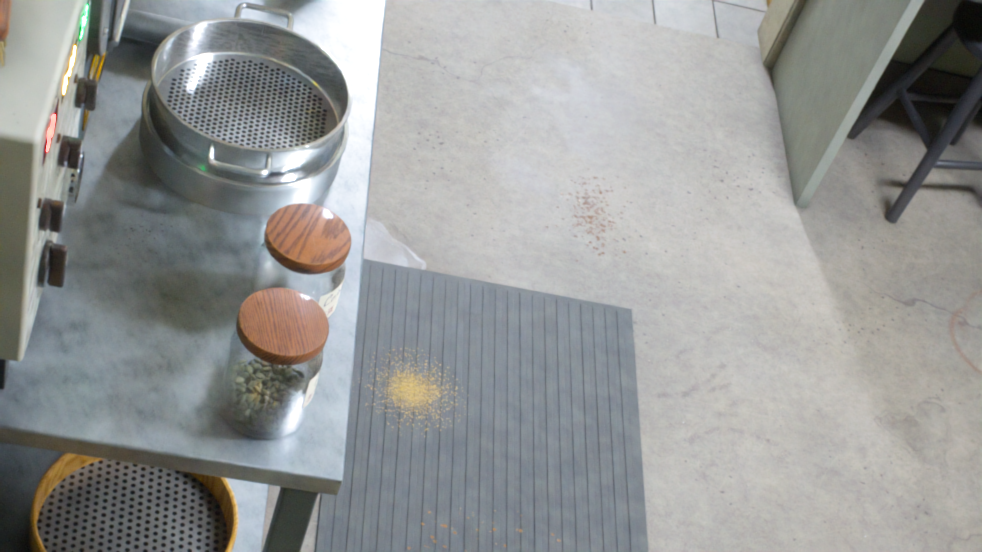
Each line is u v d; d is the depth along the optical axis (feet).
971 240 11.492
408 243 9.979
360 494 8.590
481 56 11.440
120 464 7.594
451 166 10.566
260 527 7.594
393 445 8.871
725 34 12.428
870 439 9.887
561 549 8.695
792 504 9.363
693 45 12.216
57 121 5.193
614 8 12.273
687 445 9.457
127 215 6.471
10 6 4.924
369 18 7.747
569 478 9.042
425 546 8.468
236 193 6.547
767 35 12.293
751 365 10.050
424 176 10.432
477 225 10.252
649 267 10.412
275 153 6.430
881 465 9.763
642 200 10.843
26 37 5.075
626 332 9.942
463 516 8.671
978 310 10.989
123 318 6.110
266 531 8.291
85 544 7.259
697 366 9.919
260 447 5.873
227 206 6.601
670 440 9.449
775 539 9.151
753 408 9.803
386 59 11.136
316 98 6.986
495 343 9.581
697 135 11.481
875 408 10.082
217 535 7.471
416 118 10.799
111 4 6.215
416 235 10.045
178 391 5.946
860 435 9.888
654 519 9.017
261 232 6.603
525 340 9.662
